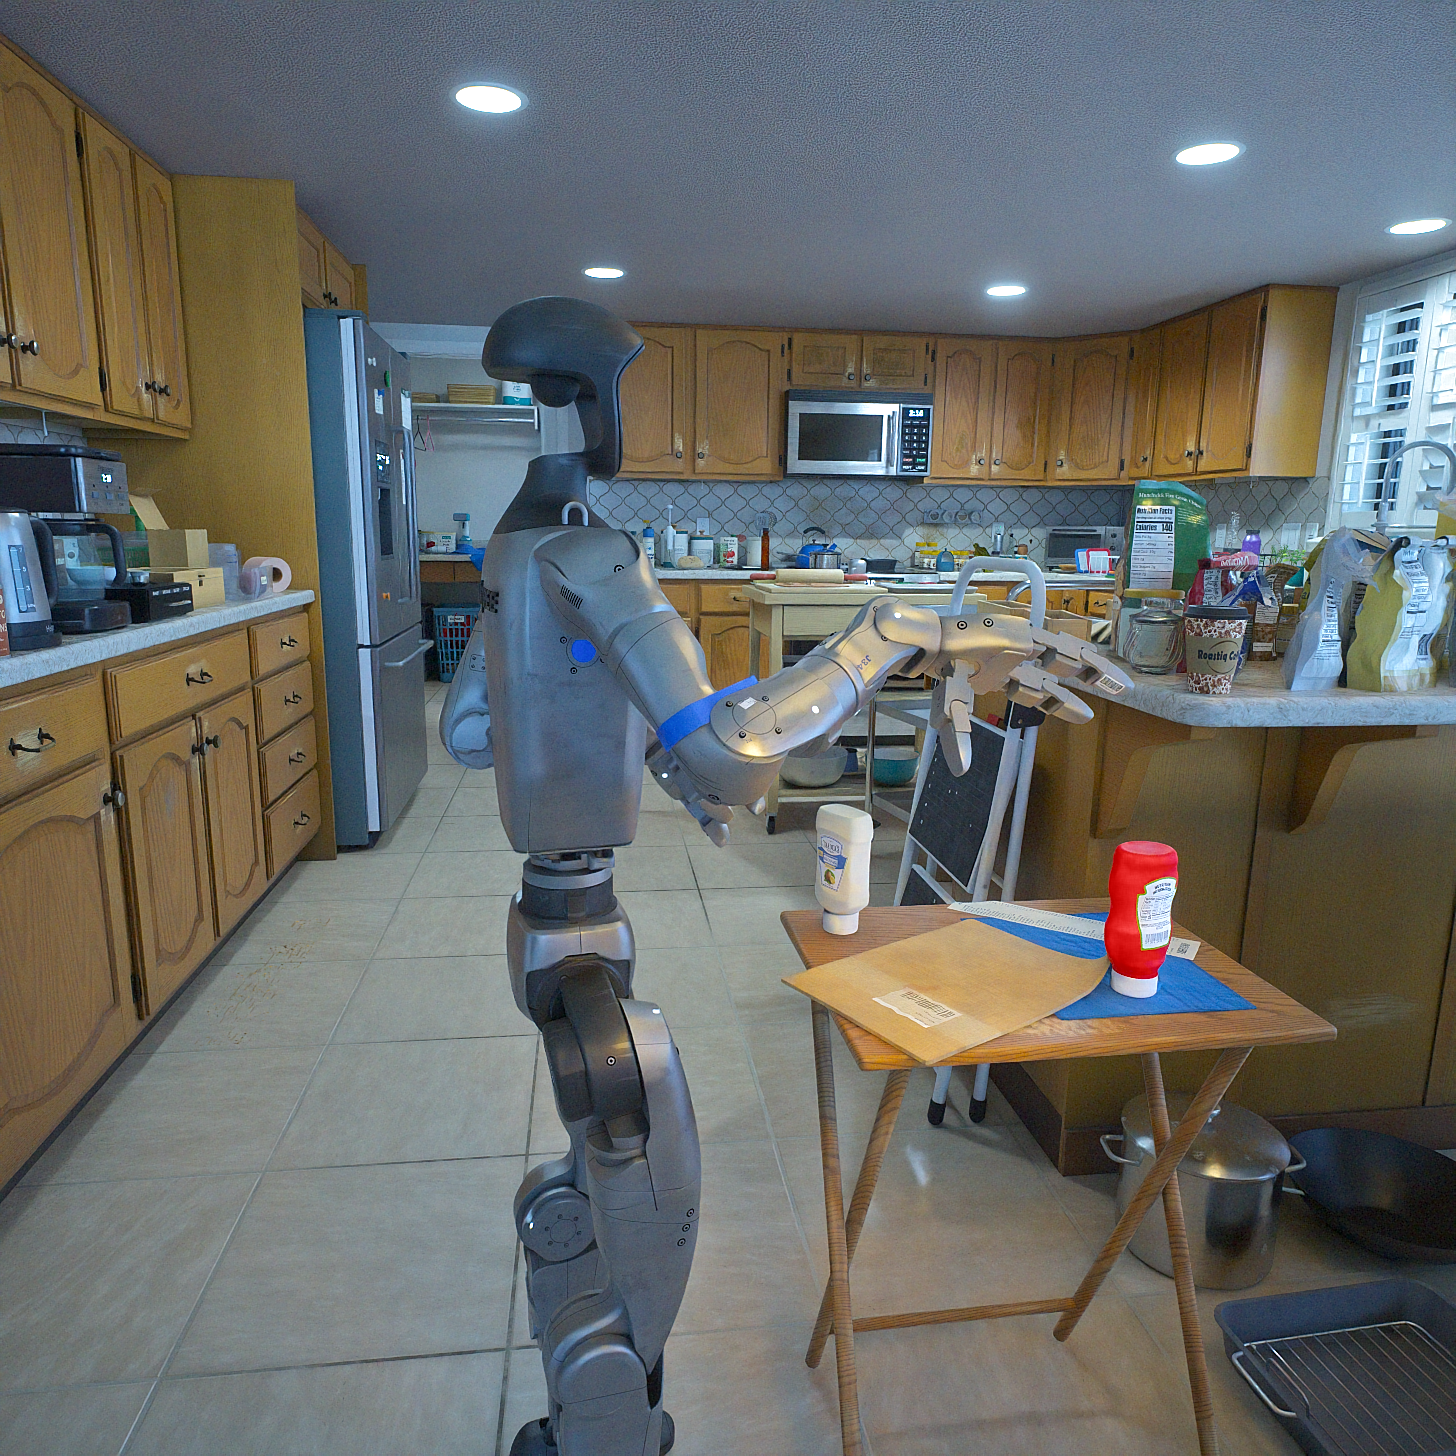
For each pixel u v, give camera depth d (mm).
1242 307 4359
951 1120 2013
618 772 901
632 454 5271
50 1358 1414
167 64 2325
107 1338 1449
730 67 2302
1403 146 2714
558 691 866
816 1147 1919
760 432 5331
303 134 2735
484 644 966
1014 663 852
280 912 3035
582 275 4239
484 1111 2022
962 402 5434
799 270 4108
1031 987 1067
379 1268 1592
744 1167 1856
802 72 2322
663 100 2485
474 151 2843
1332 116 2526
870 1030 976
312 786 3337
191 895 2329
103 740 1912
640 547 791
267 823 2893
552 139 2746
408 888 3248
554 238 3696
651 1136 900
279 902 3114
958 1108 2055
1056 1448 1296
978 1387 1386
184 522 3240
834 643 807
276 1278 1569
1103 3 2001
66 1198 1746
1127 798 1658
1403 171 2900
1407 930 1843
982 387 5429
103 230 2595
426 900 3147
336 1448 1282
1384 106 2463
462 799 4304
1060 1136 1846
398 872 3396
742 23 2100
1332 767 1673
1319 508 4366
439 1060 2211
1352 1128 1838
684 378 5237
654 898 3190
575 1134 1151
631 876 3387
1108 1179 1836
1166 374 4937
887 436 5332
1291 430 4343
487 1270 1591
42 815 1697
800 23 2097
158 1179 1800
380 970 2651
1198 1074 1846
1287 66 2259
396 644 3767
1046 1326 1494
